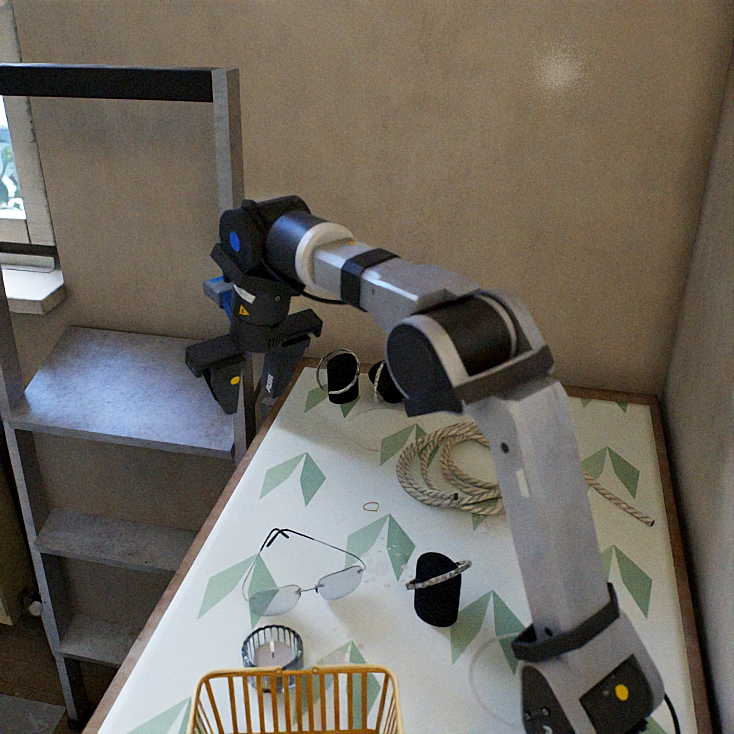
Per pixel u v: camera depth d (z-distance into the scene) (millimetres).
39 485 1372
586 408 1178
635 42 1002
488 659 783
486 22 1029
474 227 1168
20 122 1319
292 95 1130
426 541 932
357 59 1087
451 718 725
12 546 1635
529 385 536
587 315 1196
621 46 1008
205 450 1201
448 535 940
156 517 1601
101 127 1216
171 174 1230
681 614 832
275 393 894
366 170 1161
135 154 1226
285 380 889
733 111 942
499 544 927
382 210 1186
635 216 1109
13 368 1265
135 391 1285
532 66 1043
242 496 1002
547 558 536
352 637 808
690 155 1054
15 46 1255
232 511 977
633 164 1076
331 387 1175
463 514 973
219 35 1110
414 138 1123
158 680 760
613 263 1149
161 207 1261
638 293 1162
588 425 1139
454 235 1180
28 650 1772
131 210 1275
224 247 743
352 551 917
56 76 1020
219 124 996
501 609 840
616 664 570
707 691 782
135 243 1303
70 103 1208
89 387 1297
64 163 1260
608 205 1110
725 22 968
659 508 981
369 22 1060
